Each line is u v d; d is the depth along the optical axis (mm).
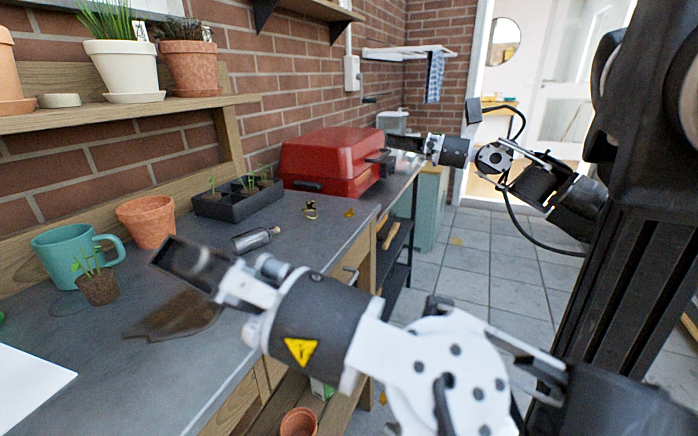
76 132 569
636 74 213
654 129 187
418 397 130
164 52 603
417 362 137
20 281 493
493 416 129
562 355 335
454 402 128
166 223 605
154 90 548
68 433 291
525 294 1698
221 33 832
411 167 1433
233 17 861
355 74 1556
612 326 280
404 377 134
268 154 1095
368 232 770
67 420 302
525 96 3995
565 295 1681
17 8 476
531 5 3604
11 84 379
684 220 225
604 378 132
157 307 449
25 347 387
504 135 4283
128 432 290
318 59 1308
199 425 305
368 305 162
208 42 622
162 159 731
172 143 749
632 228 243
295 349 154
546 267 1924
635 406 122
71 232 515
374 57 1861
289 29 1097
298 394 971
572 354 310
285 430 821
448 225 2488
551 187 461
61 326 419
